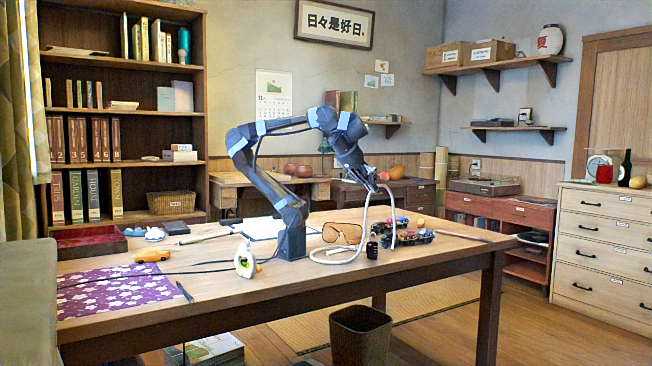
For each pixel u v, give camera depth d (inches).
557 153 123.90
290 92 126.57
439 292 113.48
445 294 112.15
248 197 110.18
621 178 94.89
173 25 106.51
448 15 155.35
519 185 129.04
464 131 151.96
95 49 98.07
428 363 78.79
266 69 121.78
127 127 103.57
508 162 137.53
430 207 137.81
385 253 51.02
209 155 115.79
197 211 106.99
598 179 101.40
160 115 105.34
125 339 34.79
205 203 105.18
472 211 127.99
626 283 93.04
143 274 41.66
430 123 159.47
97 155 92.44
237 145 47.98
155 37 99.12
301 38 125.54
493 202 121.73
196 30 103.94
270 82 122.76
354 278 44.87
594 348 85.40
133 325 33.35
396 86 148.49
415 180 134.18
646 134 103.94
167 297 36.54
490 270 60.29
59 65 94.71
